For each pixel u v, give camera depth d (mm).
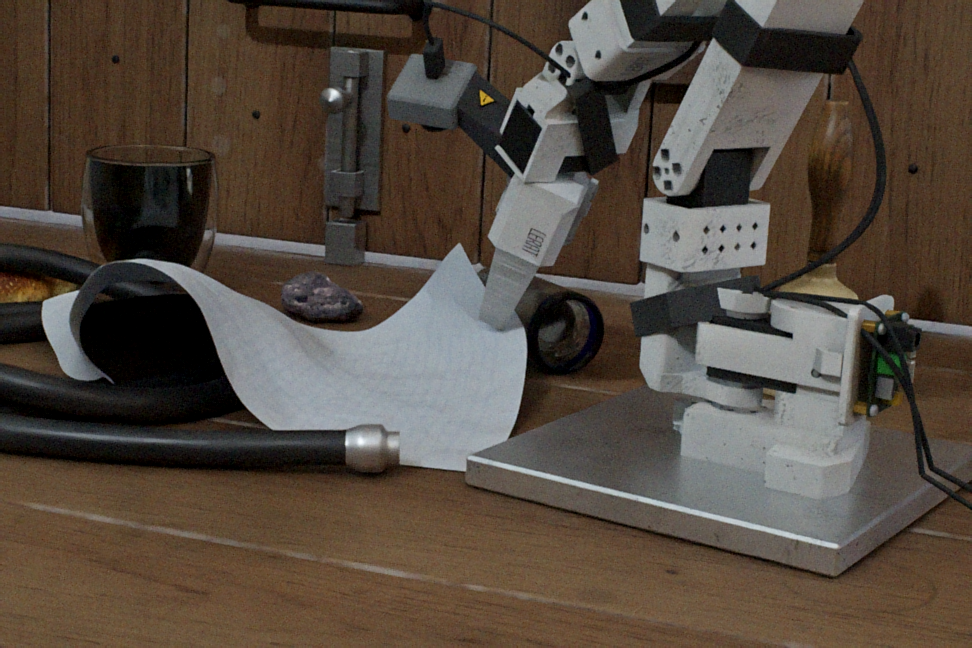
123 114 1355
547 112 887
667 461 830
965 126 1152
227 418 912
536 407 960
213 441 823
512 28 1240
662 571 735
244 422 907
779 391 819
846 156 996
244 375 885
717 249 836
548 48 1235
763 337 814
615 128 914
